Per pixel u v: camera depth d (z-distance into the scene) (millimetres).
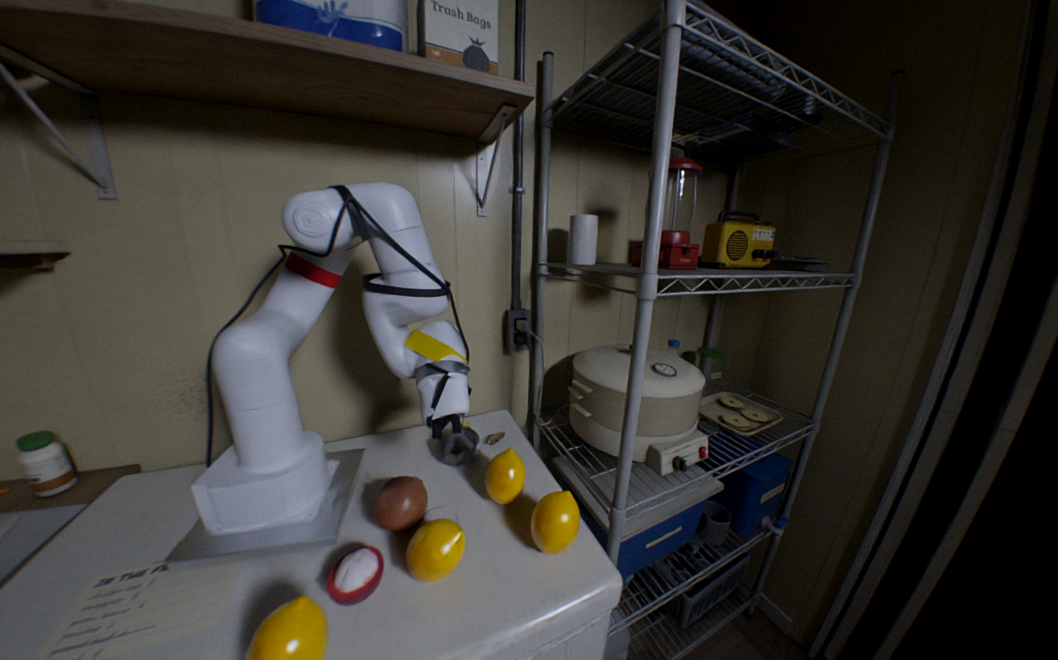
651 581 1014
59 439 486
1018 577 1062
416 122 579
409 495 400
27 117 390
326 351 647
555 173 767
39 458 422
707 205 1013
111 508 403
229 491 363
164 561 340
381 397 718
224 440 602
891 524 753
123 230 471
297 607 250
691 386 640
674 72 373
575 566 372
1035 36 488
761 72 528
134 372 517
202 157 495
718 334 1180
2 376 436
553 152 753
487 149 688
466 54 467
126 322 498
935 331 656
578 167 790
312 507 418
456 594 335
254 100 478
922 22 616
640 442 636
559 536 362
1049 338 516
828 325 854
